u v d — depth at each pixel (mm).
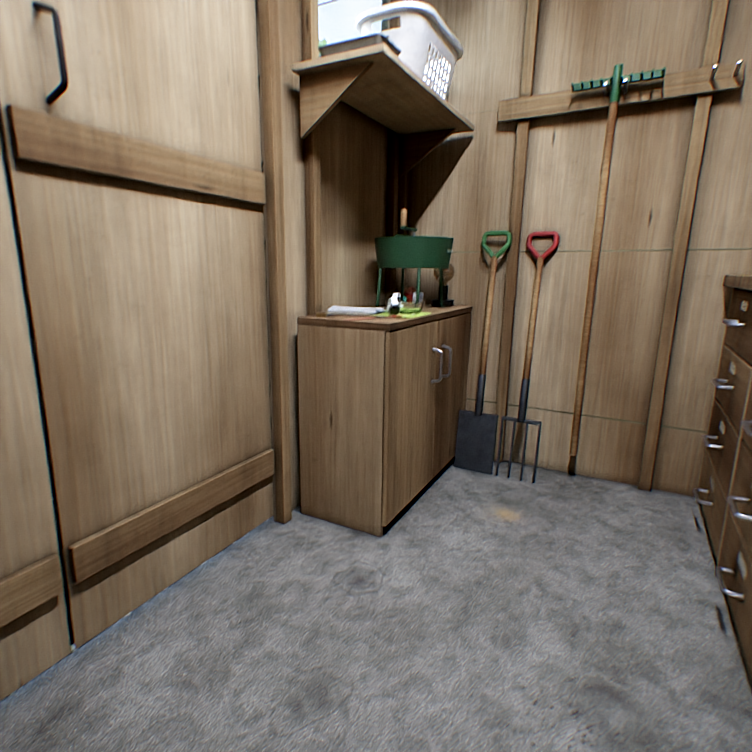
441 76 1860
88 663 1144
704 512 1779
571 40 1931
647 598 1393
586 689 1090
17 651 1032
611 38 1870
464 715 1020
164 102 1186
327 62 1445
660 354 1946
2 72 896
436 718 1013
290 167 1618
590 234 2019
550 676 1121
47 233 987
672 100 1817
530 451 2305
